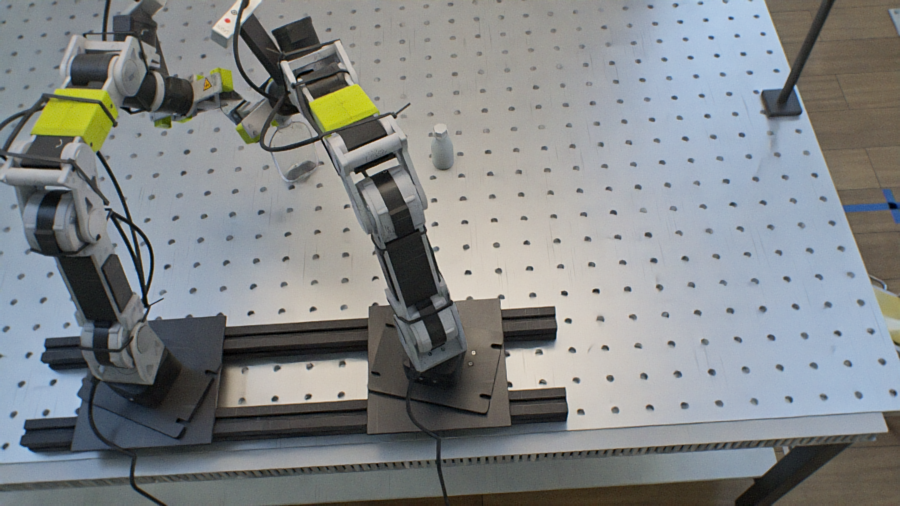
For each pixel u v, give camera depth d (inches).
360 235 51.52
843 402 43.77
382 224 33.73
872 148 90.77
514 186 52.92
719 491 71.35
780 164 52.65
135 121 58.01
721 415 43.78
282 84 41.90
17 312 49.88
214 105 43.52
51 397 46.64
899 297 75.31
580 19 61.04
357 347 46.58
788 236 49.65
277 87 42.25
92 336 39.22
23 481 44.13
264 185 54.16
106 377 41.89
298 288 49.66
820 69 97.65
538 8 61.96
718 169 52.72
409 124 56.34
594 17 61.07
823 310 46.81
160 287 50.27
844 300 47.08
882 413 43.78
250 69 60.32
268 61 40.71
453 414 42.80
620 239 50.70
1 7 65.76
